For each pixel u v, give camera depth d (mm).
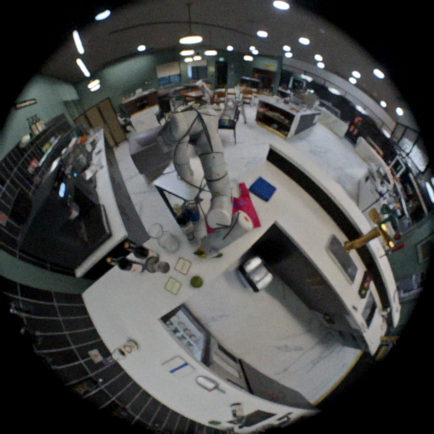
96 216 809
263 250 1311
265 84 6062
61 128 916
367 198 1460
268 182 953
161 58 2900
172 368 372
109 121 2251
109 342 405
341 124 3251
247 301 1310
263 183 953
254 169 1053
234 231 514
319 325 967
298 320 1091
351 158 2943
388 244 259
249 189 930
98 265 764
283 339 986
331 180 756
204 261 720
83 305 491
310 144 2934
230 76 5731
